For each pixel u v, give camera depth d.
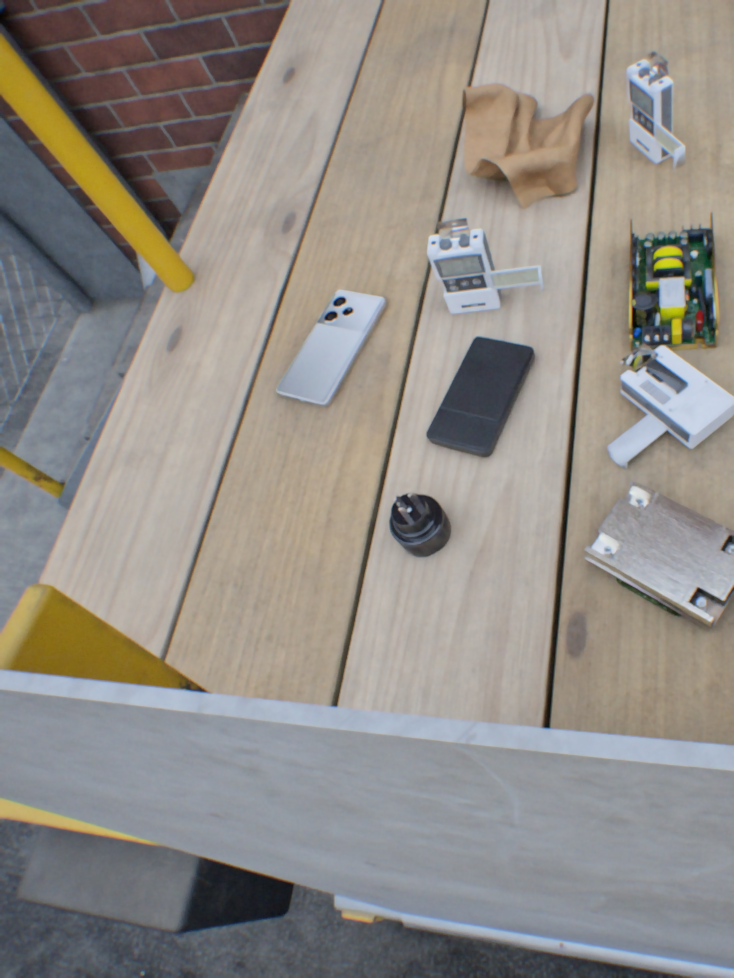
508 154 0.926
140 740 0.087
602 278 0.809
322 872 0.258
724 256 0.785
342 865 0.211
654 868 0.111
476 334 0.811
